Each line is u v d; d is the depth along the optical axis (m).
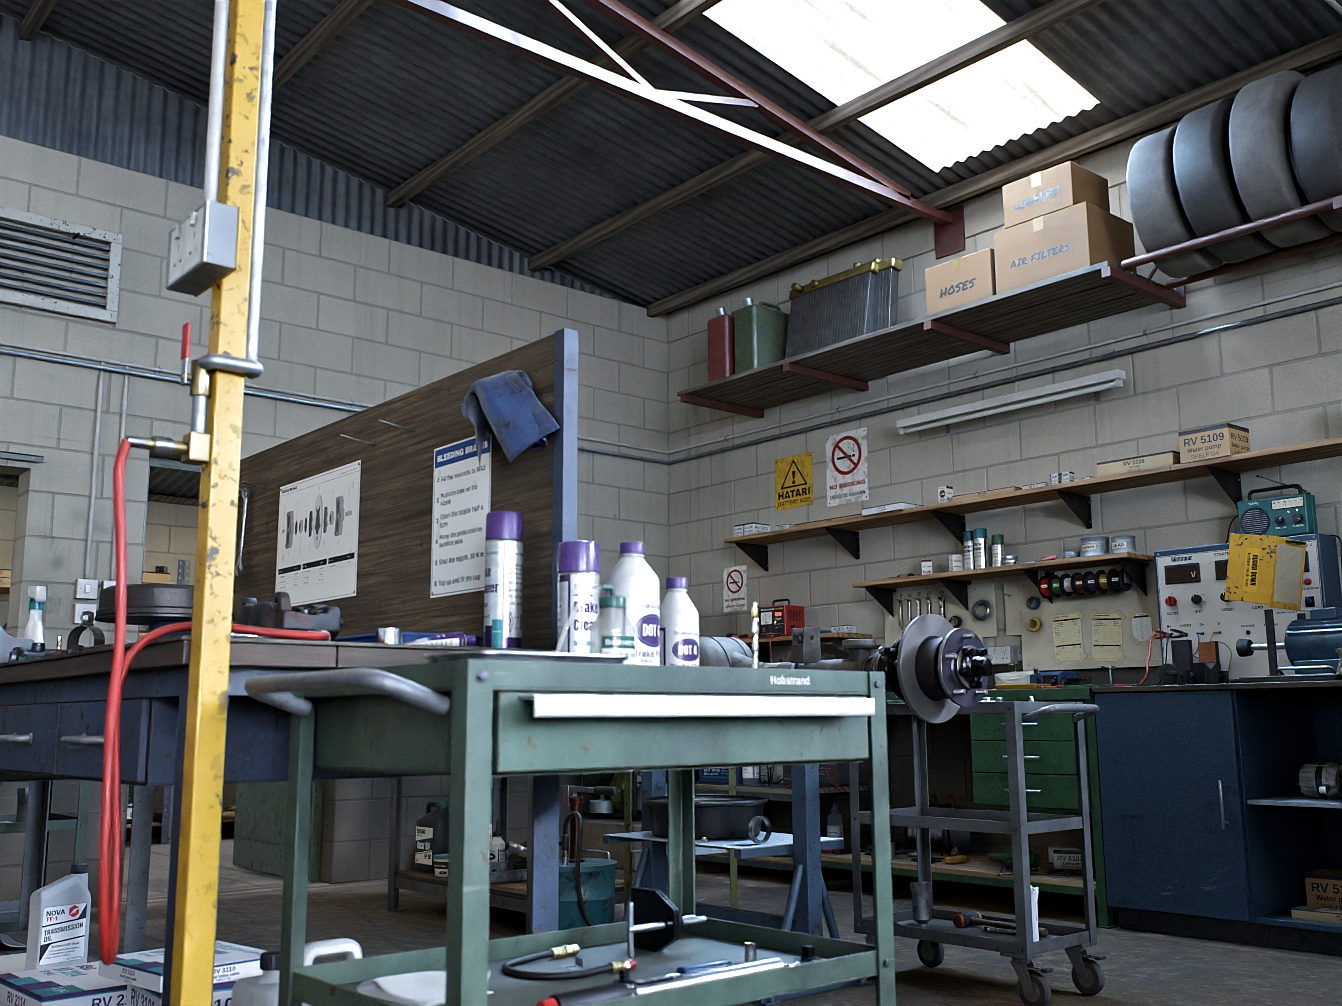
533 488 2.218
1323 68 5.116
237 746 1.944
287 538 2.987
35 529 5.517
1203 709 4.526
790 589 7.083
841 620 6.770
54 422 5.626
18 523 5.607
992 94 5.584
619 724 1.494
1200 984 3.728
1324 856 4.757
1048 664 5.764
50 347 5.658
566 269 7.763
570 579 1.944
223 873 6.674
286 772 1.989
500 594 2.120
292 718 1.691
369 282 6.770
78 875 3.275
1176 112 5.399
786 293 7.360
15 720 2.386
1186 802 4.537
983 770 5.207
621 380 7.850
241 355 1.749
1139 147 5.050
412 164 6.715
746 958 1.795
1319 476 4.958
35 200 5.699
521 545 2.157
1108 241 5.304
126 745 1.895
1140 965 4.021
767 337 6.860
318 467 2.899
